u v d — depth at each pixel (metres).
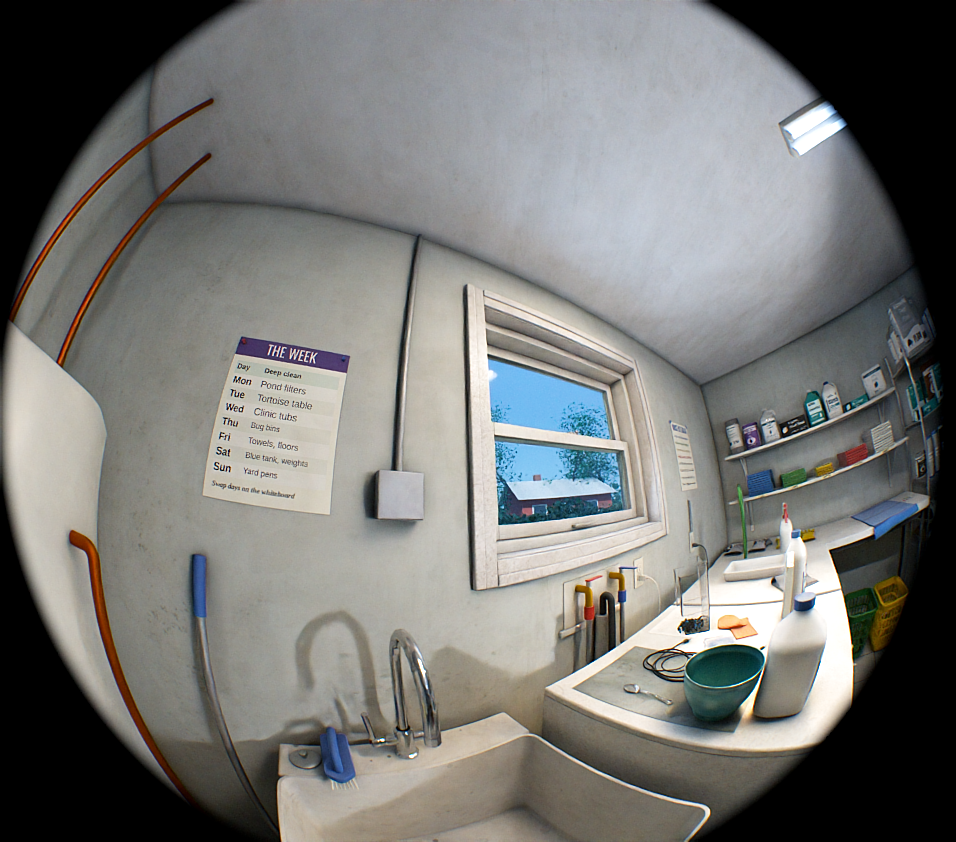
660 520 1.050
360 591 0.481
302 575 0.438
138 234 0.336
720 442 1.797
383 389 0.645
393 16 0.159
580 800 0.174
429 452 0.653
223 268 0.506
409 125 0.484
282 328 0.561
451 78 0.360
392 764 0.265
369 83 0.342
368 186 0.653
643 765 0.175
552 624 0.653
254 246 0.565
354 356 0.633
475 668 0.520
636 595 0.850
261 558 0.408
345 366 0.613
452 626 0.539
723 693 0.169
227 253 0.518
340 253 0.698
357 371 0.627
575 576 0.741
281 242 0.611
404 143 0.535
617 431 1.299
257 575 0.392
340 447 0.558
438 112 0.455
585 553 0.772
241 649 0.312
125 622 0.159
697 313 1.169
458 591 0.575
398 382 0.670
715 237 0.711
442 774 0.267
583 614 0.707
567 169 0.612
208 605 0.312
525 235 0.869
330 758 0.223
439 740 0.220
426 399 0.692
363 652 0.433
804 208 0.353
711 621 0.520
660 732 0.203
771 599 0.438
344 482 0.540
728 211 0.579
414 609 0.517
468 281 0.906
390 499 0.538
